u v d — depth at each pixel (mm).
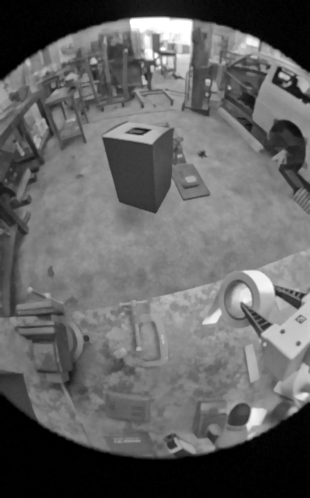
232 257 1548
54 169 2191
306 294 203
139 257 1568
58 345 370
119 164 1377
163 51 3998
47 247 1625
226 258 1546
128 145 1179
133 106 3072
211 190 1918
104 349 457
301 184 2009
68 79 1577
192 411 360
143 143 1121
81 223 1747
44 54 2525
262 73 2093
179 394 391
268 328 186
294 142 1753
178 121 2689
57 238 1671
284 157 2082
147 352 455
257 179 2017
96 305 1373
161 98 3277
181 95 3389
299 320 154
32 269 1514
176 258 1558
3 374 300
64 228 1724
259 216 1753
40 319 407
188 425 334
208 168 2091
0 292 1136
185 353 451
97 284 1457
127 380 413
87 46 5983
